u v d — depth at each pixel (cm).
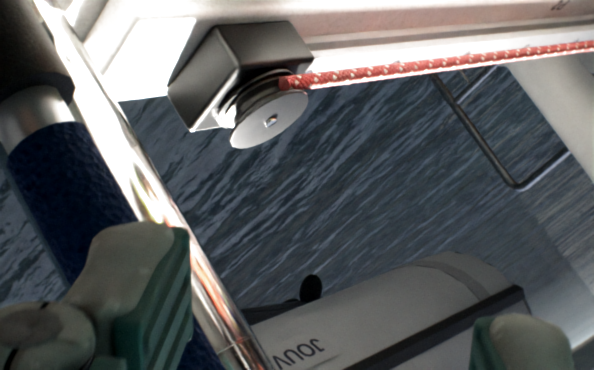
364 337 182.3
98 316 11.6
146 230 13.3
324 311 188.7
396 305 195.3
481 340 13.9
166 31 54.2
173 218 40.7
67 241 27.3
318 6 62.6
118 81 56.1
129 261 12.6
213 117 59.0
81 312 11.6
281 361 167.9
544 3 86.1
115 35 53.5
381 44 70.8
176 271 13.0
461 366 194.2
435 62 69.2
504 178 265.0
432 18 74.5
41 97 29.0
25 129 28.5
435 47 73.6
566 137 137.3
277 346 171.3
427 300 199.9
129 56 54.3
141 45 54.0
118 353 11.7
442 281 209.2
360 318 187.6
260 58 56.8
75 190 27.6
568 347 13.5
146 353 11.7
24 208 41.8
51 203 27.6
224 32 56.3
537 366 12.9
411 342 185.4
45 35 30.2
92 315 11.7
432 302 200.1
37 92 29.0
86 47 55.5
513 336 13.5
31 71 28.6
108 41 54.0
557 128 138.2
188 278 13.8
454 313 200.8
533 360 13.0
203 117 58.3
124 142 41.7
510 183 264.1
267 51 57.6
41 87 29.2
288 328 179.8
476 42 77.9
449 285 208.2
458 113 271.5
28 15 30.0
